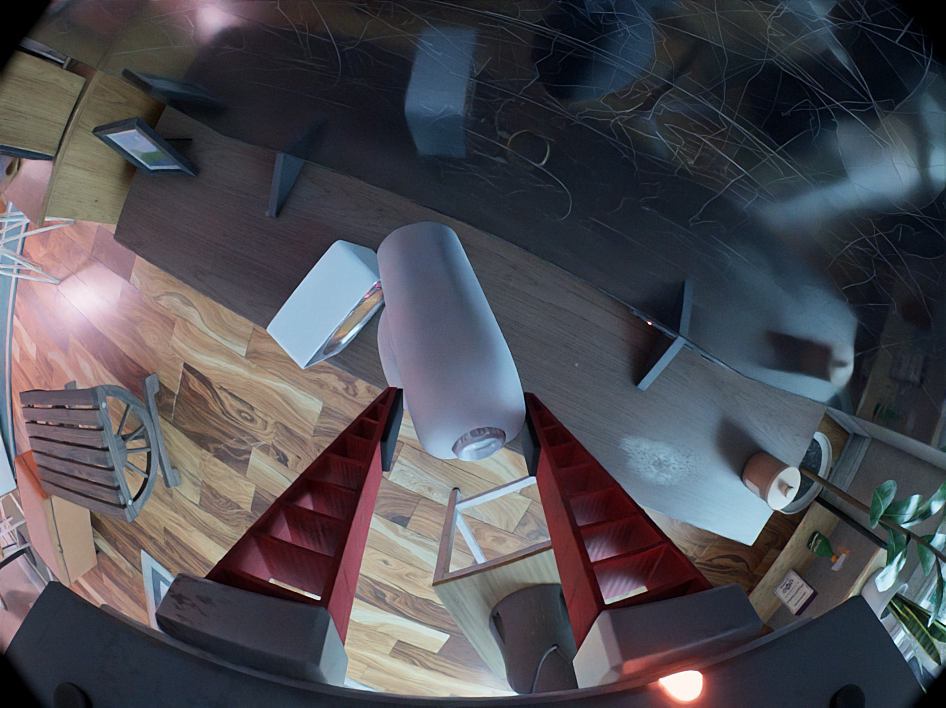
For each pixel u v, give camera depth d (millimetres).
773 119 71
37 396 885
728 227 150
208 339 1219
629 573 64
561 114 136
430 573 1324
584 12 72
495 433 99
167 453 1299
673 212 172
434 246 126
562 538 74
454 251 127
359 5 97
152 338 1227
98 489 921
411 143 256
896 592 544
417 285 115
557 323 604
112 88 444
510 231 429
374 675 1442
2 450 1326
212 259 602
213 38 135
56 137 367
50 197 428
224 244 598
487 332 105
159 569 1415
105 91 430
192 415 1266
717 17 50
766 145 83
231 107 294
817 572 1058
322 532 68
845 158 62
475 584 763
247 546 57
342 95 199
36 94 245
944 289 60
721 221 149
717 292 248
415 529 1295
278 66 170
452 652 1392
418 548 1307
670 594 55
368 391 1226
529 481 1116
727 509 646
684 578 55
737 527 652
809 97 54
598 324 602
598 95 110
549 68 107
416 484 1268
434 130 213
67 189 474
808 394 351
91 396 864
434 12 94
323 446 1260
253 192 583
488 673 1412
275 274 604
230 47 148
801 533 1064
